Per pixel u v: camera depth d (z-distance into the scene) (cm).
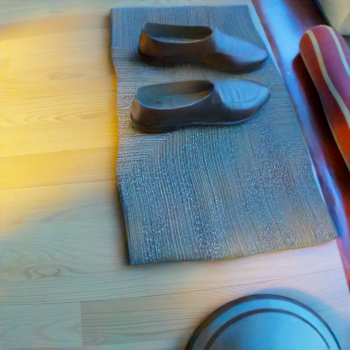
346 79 57.3
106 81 63.9
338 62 59.2
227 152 57.1
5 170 54.3
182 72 64.6
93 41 68.9
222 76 64.8
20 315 44.2
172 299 46.9
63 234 50.1
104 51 67.6
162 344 44.0
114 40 66.9
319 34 62.5
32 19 71.9
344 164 58.1
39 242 49.3
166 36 63.8
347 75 57.8
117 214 52.1
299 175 55.0
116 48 65.8
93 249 49.4
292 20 75.7
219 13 72.8
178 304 46.6
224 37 61.5
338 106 56.1
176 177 54.4
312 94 65.0
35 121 59.0
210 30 62.8
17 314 44.2
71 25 71.1
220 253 48.4
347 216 53.6
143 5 75.3
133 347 43.6
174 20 71.1
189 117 55.0
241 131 59.2
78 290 46.5
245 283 48.4
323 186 56.2
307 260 50.4
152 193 52.3
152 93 55.7
